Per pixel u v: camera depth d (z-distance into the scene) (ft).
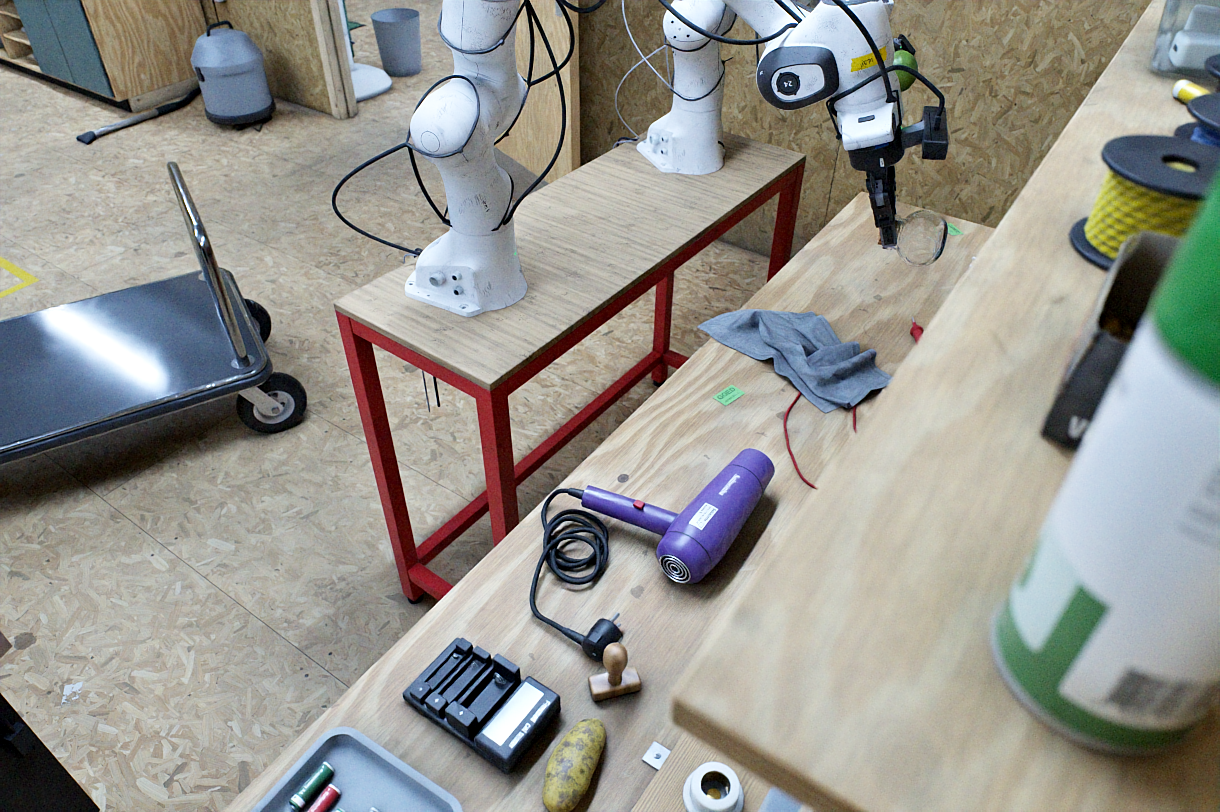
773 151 6.657
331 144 13.746
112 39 14.063
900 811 0.785
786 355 4.465
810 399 4.263
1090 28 7.604
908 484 1.115
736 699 0.875
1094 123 2.080
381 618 6.680
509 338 4.704
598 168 6.400
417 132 4.099
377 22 15.553
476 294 4.826
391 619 6.674
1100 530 0.725
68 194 12.379
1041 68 8.010
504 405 4.581
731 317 4.818
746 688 0.884
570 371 9.132
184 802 5.543
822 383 4.295
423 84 15.888
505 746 2.738
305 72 14.467
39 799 4.731
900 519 1.067
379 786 2.732
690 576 3.277
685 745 2.768
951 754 0.828
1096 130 2.045
